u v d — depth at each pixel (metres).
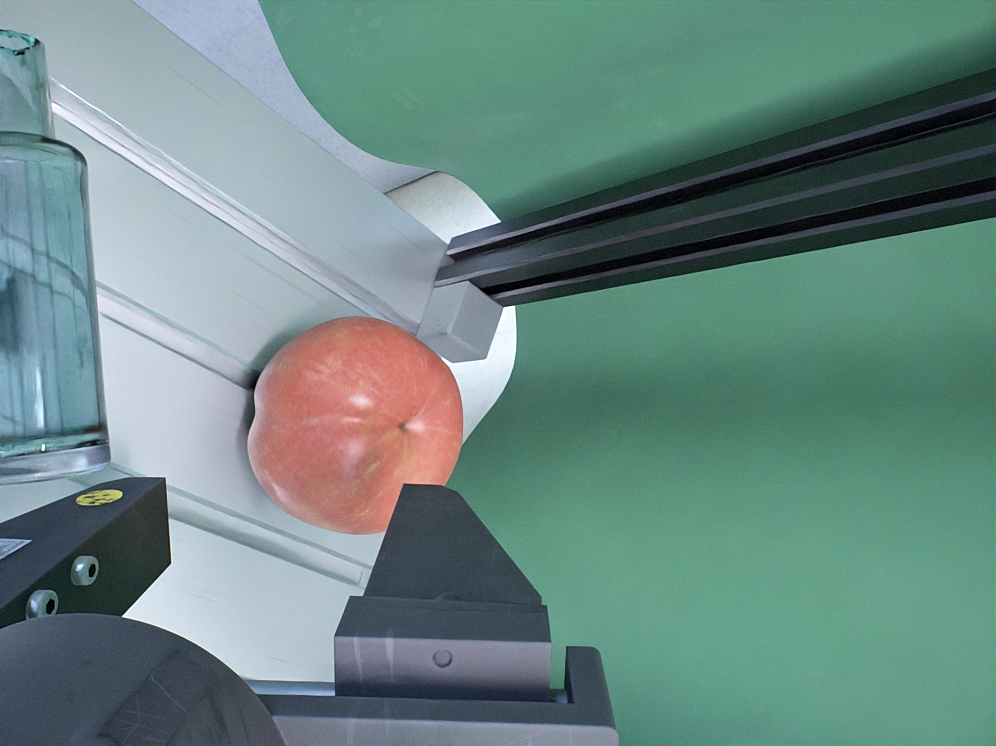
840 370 0.266
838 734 0.216
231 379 0.306
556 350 0.386
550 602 0.307
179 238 0.295
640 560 0.274
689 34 0.254
